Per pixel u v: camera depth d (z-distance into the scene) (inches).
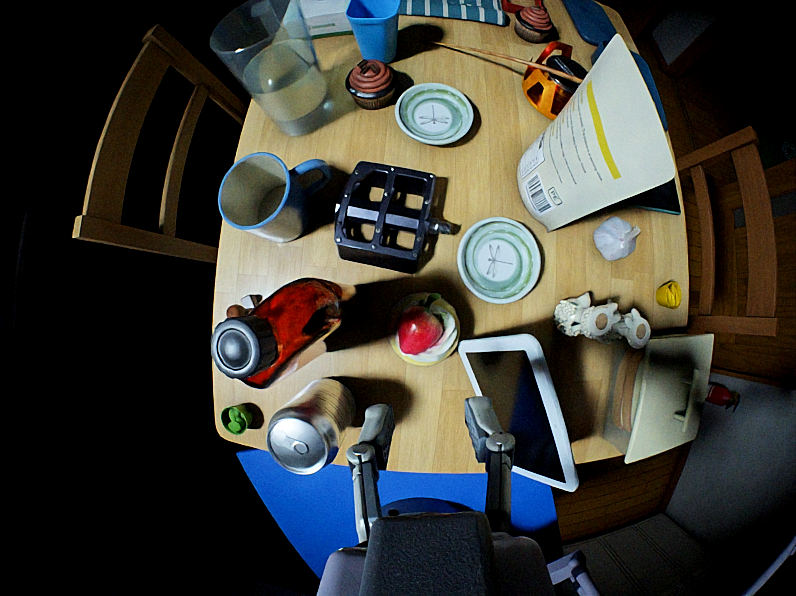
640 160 6.11
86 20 15.50
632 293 13.01
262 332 5.46
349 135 14.06
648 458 37.31
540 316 13.19
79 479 29.49
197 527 39.89
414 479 17.74
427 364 11.84
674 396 9.61
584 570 8.43
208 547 32.64
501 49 14.10
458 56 14.15
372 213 12.64
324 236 13.80
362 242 12.55
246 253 13.93
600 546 31.28
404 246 13.63
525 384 9.39
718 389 29.24
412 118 13.61
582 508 37.46
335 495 17.85
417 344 10.94
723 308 34.14
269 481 18.08
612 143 6.92
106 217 12.59
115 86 40.20
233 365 5.17
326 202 13.90
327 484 17.93
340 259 13.71
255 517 39.76
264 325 5.72
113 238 13.05
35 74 15.56
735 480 18.99
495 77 13.98
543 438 9.21
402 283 13.54
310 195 13.15
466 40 14.21
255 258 13.89
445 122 13.57
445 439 13.04
